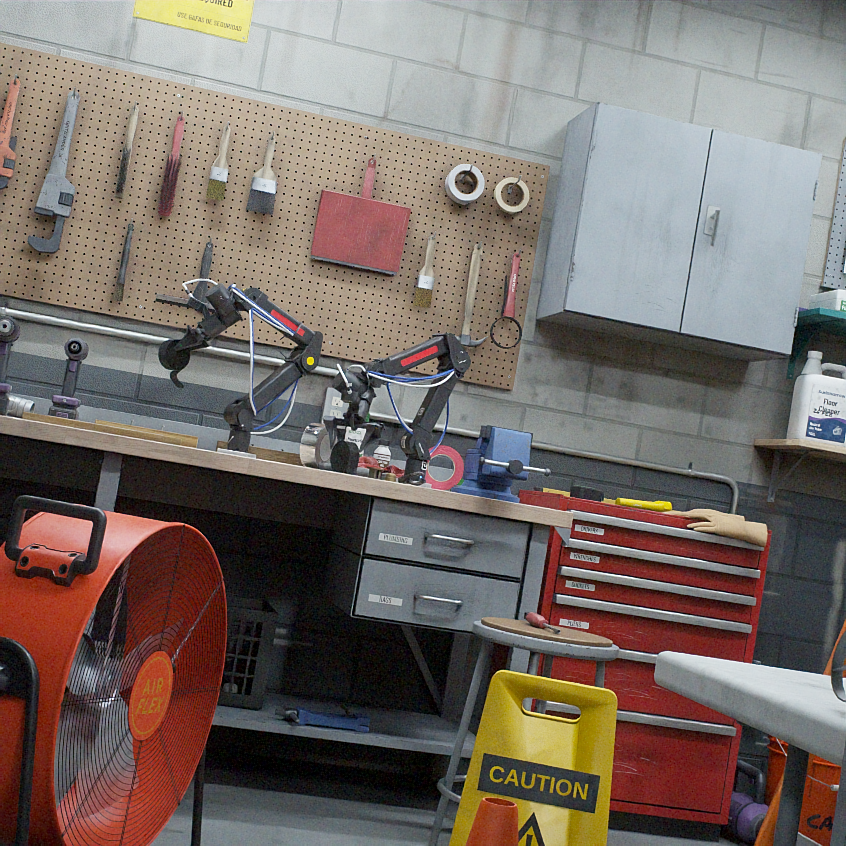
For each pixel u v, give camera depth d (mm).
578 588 4131
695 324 4368
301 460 3992
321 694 4403
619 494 4624
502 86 4564
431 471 4472
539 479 4567
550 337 4583
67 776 2557
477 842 1793
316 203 4406
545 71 4596
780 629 4736
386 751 4444
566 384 4592
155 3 4331
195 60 4356
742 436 4720
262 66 4400
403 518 3721
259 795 3841
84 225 4255
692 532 4183
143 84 4299
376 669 4442
